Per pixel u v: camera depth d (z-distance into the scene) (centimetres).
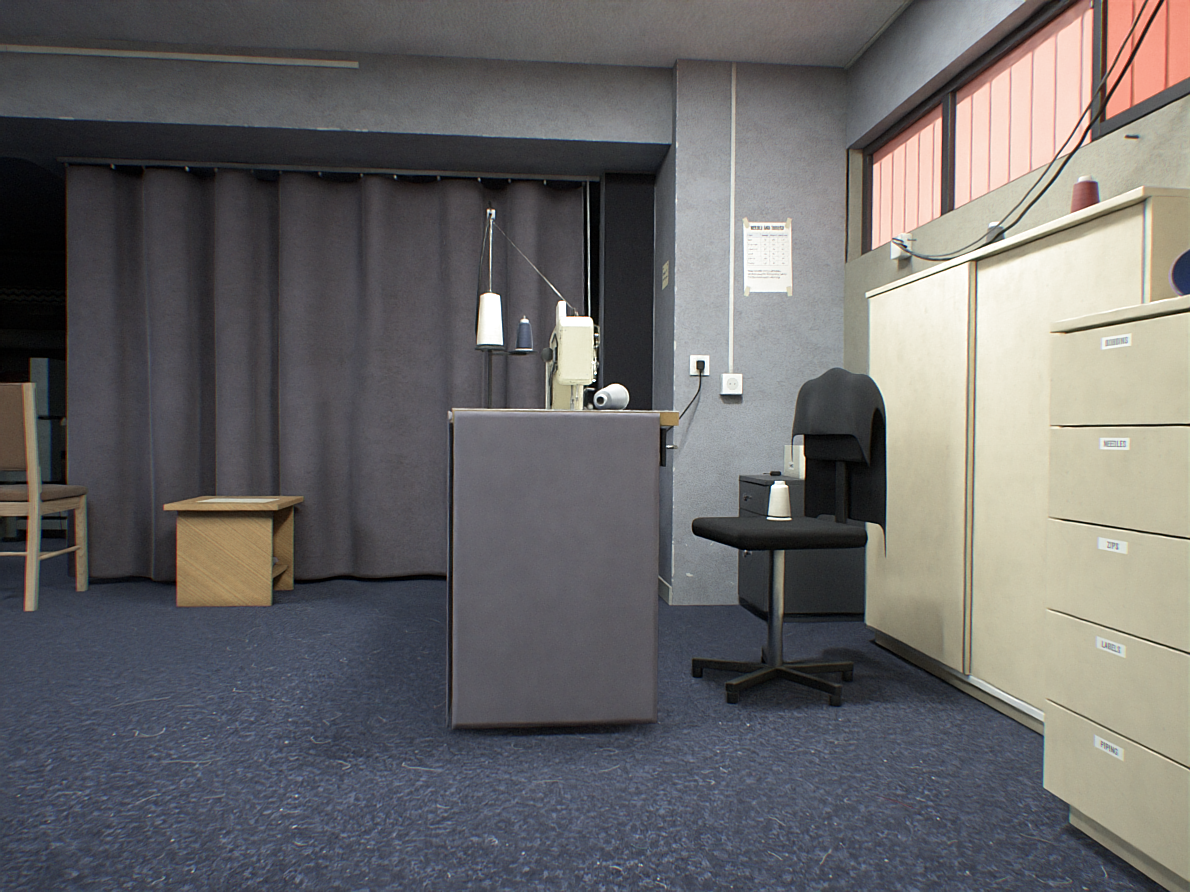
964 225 300.0
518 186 448.3
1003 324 242.8
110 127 389.6
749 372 400.7
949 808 183.1
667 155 416.1
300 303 438.9
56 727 228.3
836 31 367.1
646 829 172.2
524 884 150.8
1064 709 170.3
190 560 385.5
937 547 274.4
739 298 399.7
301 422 439.0
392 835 168.8
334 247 450.2
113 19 361.8
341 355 451.9
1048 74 270.6
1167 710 144.0
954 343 264.9
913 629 289.9
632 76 403.1
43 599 400.0
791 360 402.6
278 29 369.6
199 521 385.6
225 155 427.9
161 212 432.0
